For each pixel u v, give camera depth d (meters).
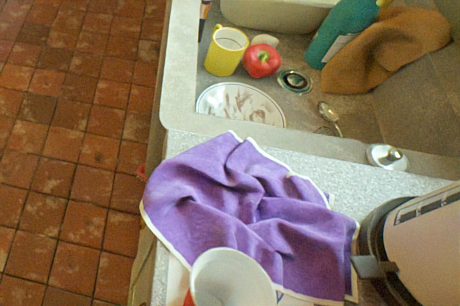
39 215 1.476
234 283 0.435
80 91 1.842
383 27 0.835
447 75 0.741
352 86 0.919
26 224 1.456
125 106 1.781
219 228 0.502
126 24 2.121
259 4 0.998
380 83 0.902
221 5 1.112
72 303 1.288
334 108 0.906
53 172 1.585
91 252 1.386
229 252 0.408
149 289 0.504
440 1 0.865
